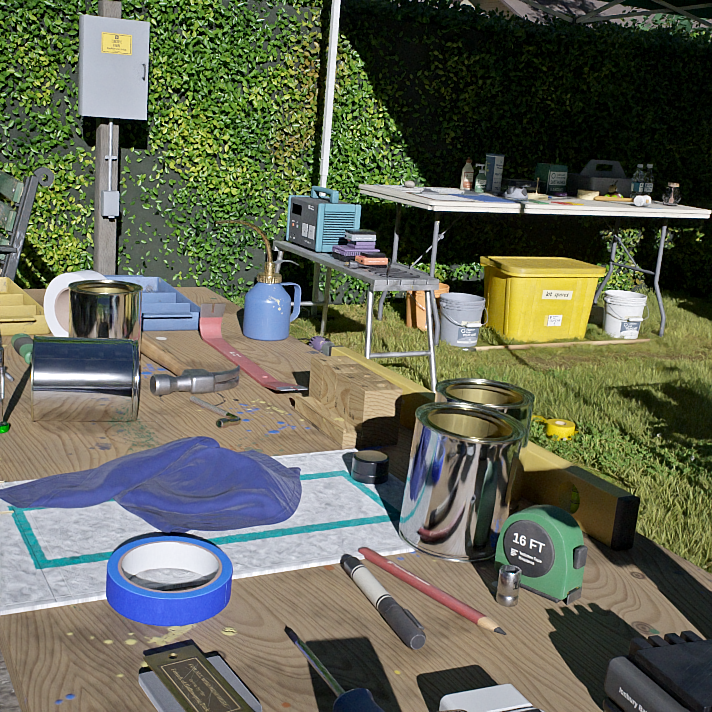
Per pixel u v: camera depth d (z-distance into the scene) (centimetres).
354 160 568.1
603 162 592.5
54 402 116.3
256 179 546.2
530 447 109.1
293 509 99.0
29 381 136.0
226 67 530.3
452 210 482.4
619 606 86.1
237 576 85.3
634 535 97.8
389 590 85.6
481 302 514.4
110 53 463.3
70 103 498.4
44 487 99.8
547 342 544.5
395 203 593.1
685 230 702.8
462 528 90.6
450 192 535.5
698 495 326.6
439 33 581.2
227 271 555.6
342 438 119.2
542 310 538.1
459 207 483.8
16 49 481.7
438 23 583.0
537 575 86.2
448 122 600.6
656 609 86.1
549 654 77.4
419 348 492.0
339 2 513.5
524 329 537.3
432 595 84.4
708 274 726.3
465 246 622.6
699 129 689.2
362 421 119.7
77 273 152.8
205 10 510.2
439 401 102.5
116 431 119.2
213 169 538.0
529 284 528.9
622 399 436.6
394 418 121.5
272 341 169.4
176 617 76.8
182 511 95.2
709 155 703.4
